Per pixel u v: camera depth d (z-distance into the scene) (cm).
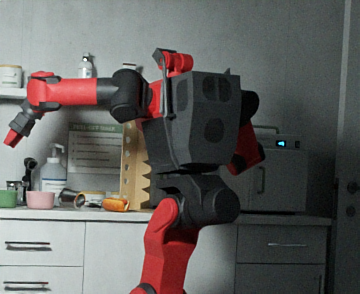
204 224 305.6
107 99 307.2
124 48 406.1
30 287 349.1
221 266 369.3
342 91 413.6
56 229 350.4
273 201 387.2
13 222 345.8
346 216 416.1
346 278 418.3
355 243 418.6
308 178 433.8
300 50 428.6
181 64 321.6
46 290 350.8
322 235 380.4
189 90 300.3
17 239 346.6
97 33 402.4
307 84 430.6
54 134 400.2
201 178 306.3
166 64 318.5
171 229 325.7
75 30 399.8
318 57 431.2
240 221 368.1
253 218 369.5
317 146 434.0
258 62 423.4
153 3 408.3
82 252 353.6
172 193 322.3
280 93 427.3
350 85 412.4
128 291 359.5
